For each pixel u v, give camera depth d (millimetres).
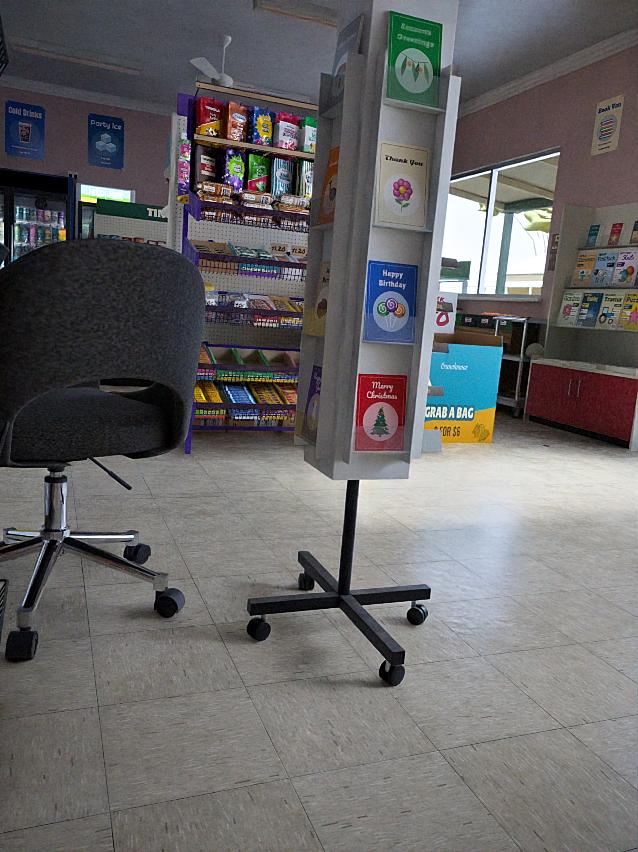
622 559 2519
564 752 1352
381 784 1217
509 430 5311
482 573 2265
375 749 1312
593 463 4273
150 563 2125
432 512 2922
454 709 1467
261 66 6862
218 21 5846
